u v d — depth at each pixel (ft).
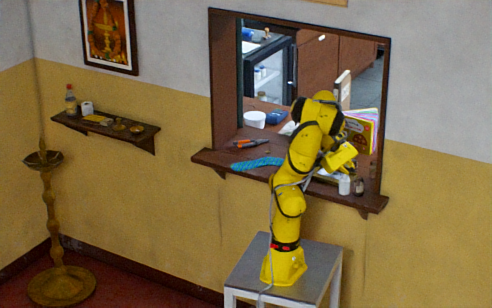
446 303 11.811
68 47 13.951
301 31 20.341
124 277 15.336
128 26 12.911
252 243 11.275
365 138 12.984
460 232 11.211
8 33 13.836
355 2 10.691
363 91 23.635
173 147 13.539
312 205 12.441
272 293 10.223
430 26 10.253
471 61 10.139
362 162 12.585
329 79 22.467
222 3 11.851
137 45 13.072
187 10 12.247
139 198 14.493
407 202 11.492
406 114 10.946
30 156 13.952
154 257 14.913
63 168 15.318
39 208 15.585
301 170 10.002
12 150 14.583
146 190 14.311
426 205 11.341
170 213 14.213
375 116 13.058
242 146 12.979
